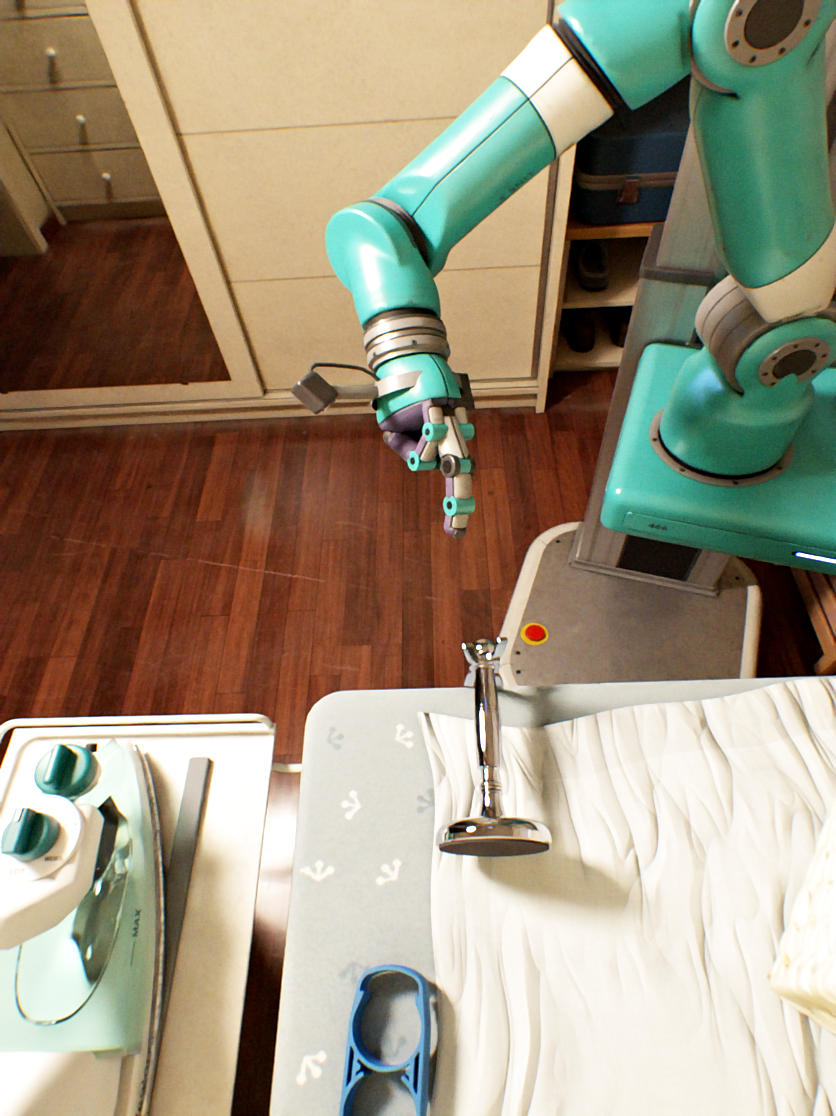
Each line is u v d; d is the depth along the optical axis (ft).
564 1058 1.351
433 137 4.496
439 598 5.312
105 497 6.138
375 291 1.633
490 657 1.666
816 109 1.481
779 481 2.406
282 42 4.040
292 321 5.725
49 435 6.671
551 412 6.472
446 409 1.587
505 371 6.208
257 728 1.867
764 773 1.660
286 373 6.205
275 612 5.317
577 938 1.475
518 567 5.444
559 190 4.678
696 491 2.400
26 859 1.330
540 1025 1.384
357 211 1.606
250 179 4.718
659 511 2.415
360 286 1.660
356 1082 1.310
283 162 4.623
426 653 5.036
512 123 1.443
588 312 6.698
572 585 4.390
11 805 1.776
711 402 2.245
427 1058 1.320
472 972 1.446
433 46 4.063
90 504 6.098
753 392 2.123
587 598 4.327
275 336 5.854
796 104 1.445
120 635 5.268
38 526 5.977
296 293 5.496
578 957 1.454
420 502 5.899
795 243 1.720
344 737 1.779
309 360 6.080
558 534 4.641
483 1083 1.335
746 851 1.559
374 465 6.188
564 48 1.357
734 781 1.652
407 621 5.206
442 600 5.300
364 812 1.662
